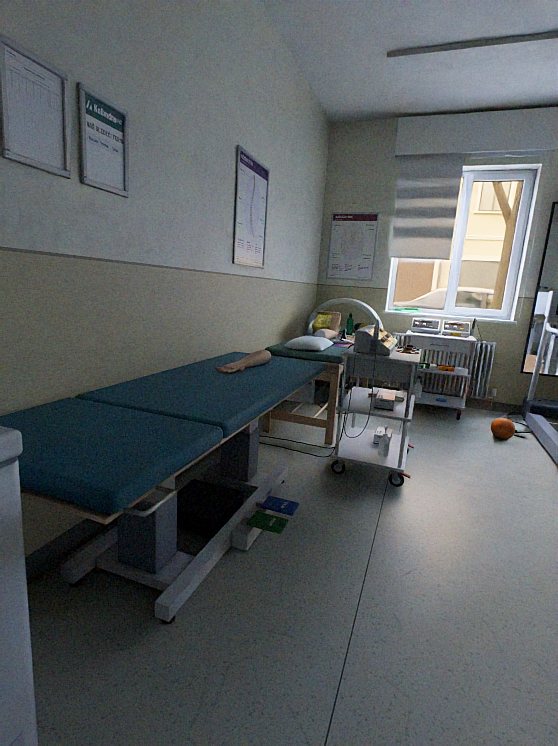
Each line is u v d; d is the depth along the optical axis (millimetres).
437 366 4290
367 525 2093
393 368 2416
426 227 4373
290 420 3247
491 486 2629
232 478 2351
